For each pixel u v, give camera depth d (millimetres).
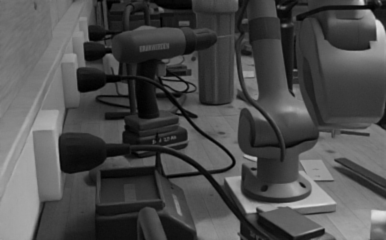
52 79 788
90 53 1246
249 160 1091
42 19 769
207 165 1070
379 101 612
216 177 1011
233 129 1286
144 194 793
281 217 732
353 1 632
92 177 995
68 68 921
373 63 616
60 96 874
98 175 827
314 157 1098
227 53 1459
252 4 888
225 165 1068
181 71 1858
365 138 1201
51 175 570
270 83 872
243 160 1091
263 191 887
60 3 1516
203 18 1436
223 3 1409
